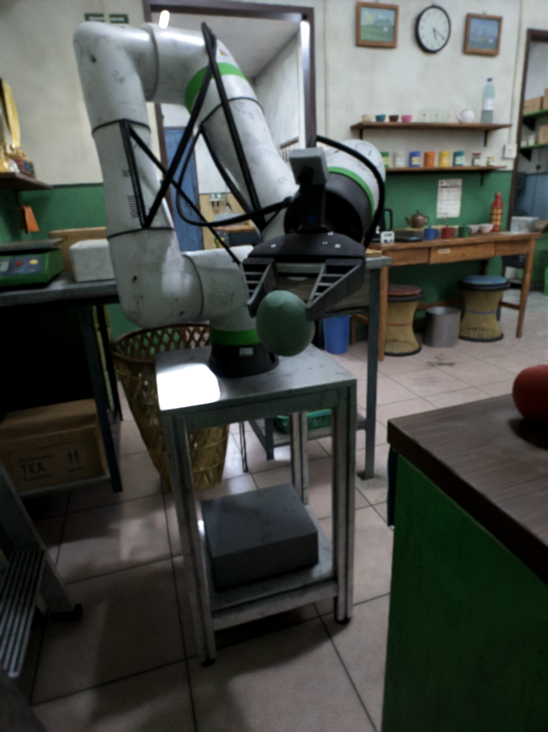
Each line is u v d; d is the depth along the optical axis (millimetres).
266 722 875
